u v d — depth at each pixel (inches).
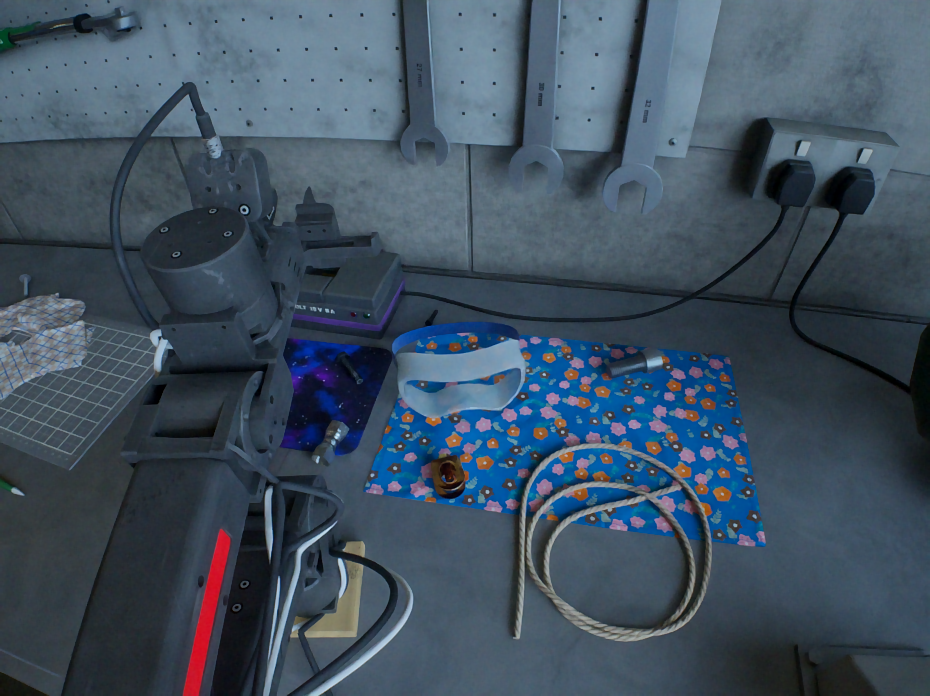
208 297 11.60
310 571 15.95
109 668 7.99
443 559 20.36
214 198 13.37
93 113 28.59
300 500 15.68
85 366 28.10
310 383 26.85
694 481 22.45
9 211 36.34
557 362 27.64
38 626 18.22
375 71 24.76
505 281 32.70
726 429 24.34
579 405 25.57
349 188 30.53
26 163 32.88
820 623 17.99
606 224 29.30
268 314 13.14
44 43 25.73
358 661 11.64
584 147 25.68
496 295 31.74
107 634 8.35
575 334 29.16
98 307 31.96
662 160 26.18
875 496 21.52
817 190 24.01
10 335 30.18
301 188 31.07
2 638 17.74
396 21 22.97
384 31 23.36
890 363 27.04
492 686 17.13
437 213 30.70
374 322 28.20
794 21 20.58
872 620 17.88
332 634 18.06
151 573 9.10
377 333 28.76
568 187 28.15
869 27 19.97
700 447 23.68
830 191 23.65
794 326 28.27
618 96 23.68
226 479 10.77
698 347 28.24
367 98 25.78
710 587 19.24
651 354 26.18
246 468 11.89
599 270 31.52
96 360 28.42
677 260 30.09
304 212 16.37
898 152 23.33
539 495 22.19
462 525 21.35
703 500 21.80
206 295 11.55
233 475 11.11
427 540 20.92
